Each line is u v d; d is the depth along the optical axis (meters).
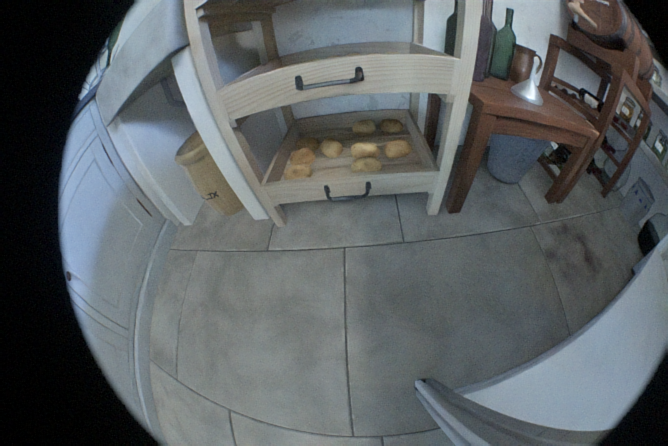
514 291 0.474
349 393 0.340
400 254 0.576
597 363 0.127
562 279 0.468
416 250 0.582
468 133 0.454
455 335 0.420
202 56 0.199
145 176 0.395
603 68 0.360
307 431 0.255
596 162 0.858
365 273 0.542
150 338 0.291
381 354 0.402
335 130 0.771
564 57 0.471
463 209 0.675
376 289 0.511
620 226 0.557
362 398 0.329
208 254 0.569
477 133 0.418
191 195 0.657
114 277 0.208
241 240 0.612
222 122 0.329
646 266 0.194
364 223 0.650
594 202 0.677
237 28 0.325
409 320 0.455
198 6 0.102
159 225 0.525
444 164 0.493
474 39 0.249
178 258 0.545
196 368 0.299
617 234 0.531
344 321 0.461
